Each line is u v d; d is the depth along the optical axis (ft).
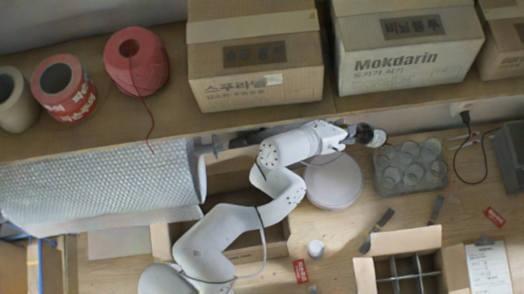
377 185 6.008
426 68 3.136
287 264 5.725
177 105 3.357
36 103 3.287
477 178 6.040
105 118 3.335
